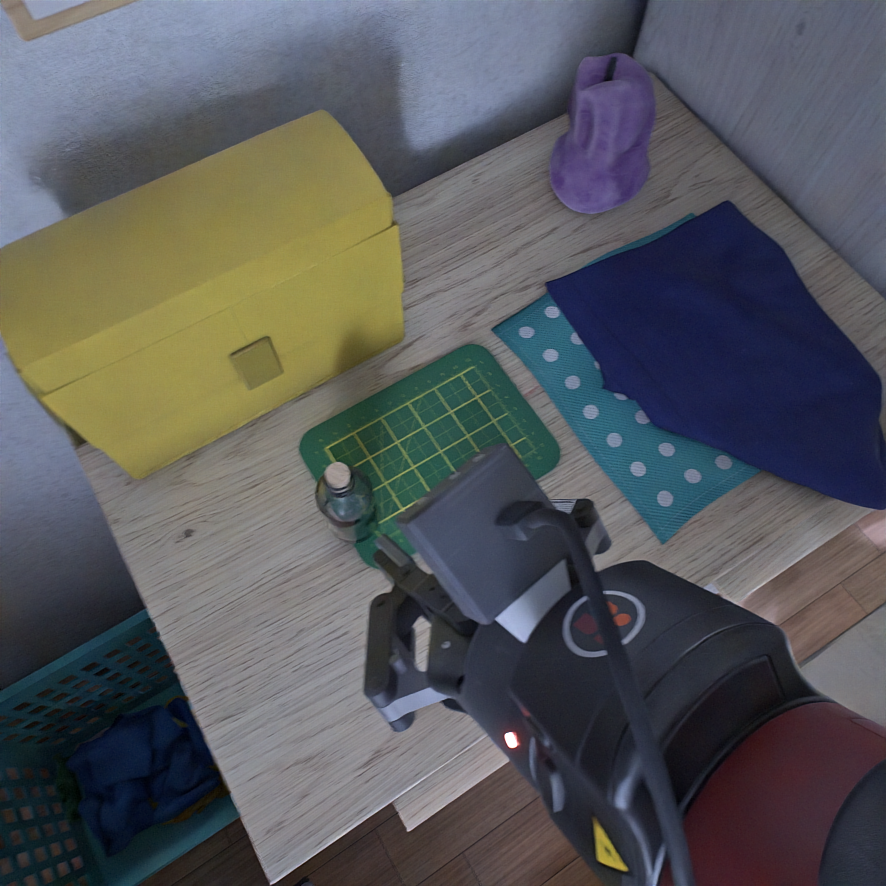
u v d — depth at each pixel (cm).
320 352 56.5
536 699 19.8
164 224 43.4
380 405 59.6
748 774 17.4
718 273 62.9
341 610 53.4
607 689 18.1
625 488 56.9
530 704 20.0
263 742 49.9
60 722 116.1
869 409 56.8
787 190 68.2
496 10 64.6
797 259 65.7
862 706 128.5
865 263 64.8
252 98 58.2
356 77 62.1
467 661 26.6
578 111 60.5
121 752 113.3
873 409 56.8
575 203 66.7
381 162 71.8
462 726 50.3
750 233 65.0
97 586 112.6
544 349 61.9
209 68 54.2
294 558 54.9
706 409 57.7
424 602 32.2
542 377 60.8
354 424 58.9
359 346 59.0
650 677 17.6
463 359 61.3
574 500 33.2
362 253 48.5
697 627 18.4
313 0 54.4
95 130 53.3
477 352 61.6
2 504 83.0
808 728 18.0
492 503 23.0
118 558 108.9
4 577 95.9
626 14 74.3
